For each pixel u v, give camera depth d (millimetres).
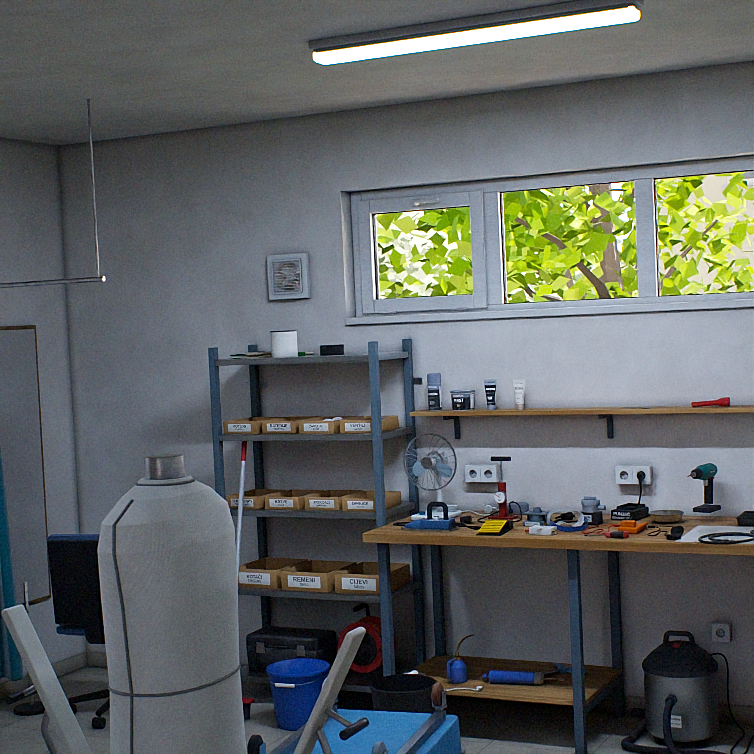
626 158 5981
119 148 7165
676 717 5568
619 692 6054
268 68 5386
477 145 6284
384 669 5932
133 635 2975
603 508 5791
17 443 6966
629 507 5894
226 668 3115
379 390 6150
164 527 2986
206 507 3124
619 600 6051
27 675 7012
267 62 5262
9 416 6917
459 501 6427
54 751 3315
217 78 5553
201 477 7058
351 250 6701
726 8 4675
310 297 6710
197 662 3024
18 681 6950
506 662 6251
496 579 6368
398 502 6420
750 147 5746
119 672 3006
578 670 5542
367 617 6485
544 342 6197
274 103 6251
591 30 4939
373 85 5891
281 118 6719
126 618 2975
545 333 6192
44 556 7133
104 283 7258
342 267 6627
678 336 5926
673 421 5958
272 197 6776
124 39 4726
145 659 2976
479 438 6364
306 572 6377
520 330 6244
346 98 6203
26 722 6408
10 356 6934
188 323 7038
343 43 4833
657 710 5618
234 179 6867
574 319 6128
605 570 6133
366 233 6646
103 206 7232
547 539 5505
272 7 4350
